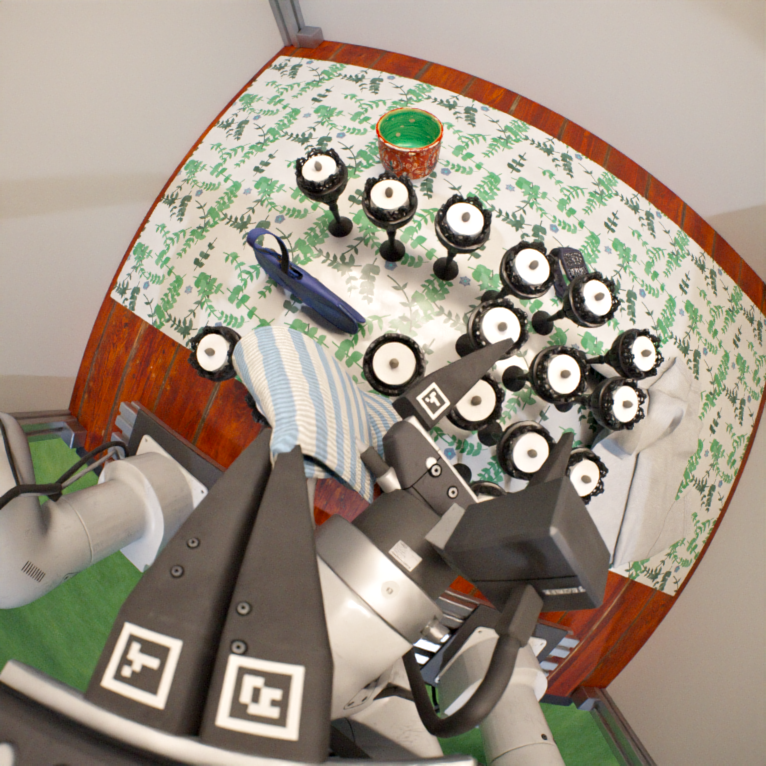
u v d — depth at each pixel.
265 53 0.406
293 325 0.419
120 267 0.449
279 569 0.064
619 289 0.380
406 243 0.407
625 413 0.254
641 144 0.330
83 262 0.371
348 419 0.158
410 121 0.342
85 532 0.213
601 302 0.256
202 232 0.432
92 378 0.453
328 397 0.142
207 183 0.433
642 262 0.375
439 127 0.318
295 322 0.419
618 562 0.364
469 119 0.397
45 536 0.171
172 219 0.438
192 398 0.433
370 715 0.116
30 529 0.155
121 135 0.301
